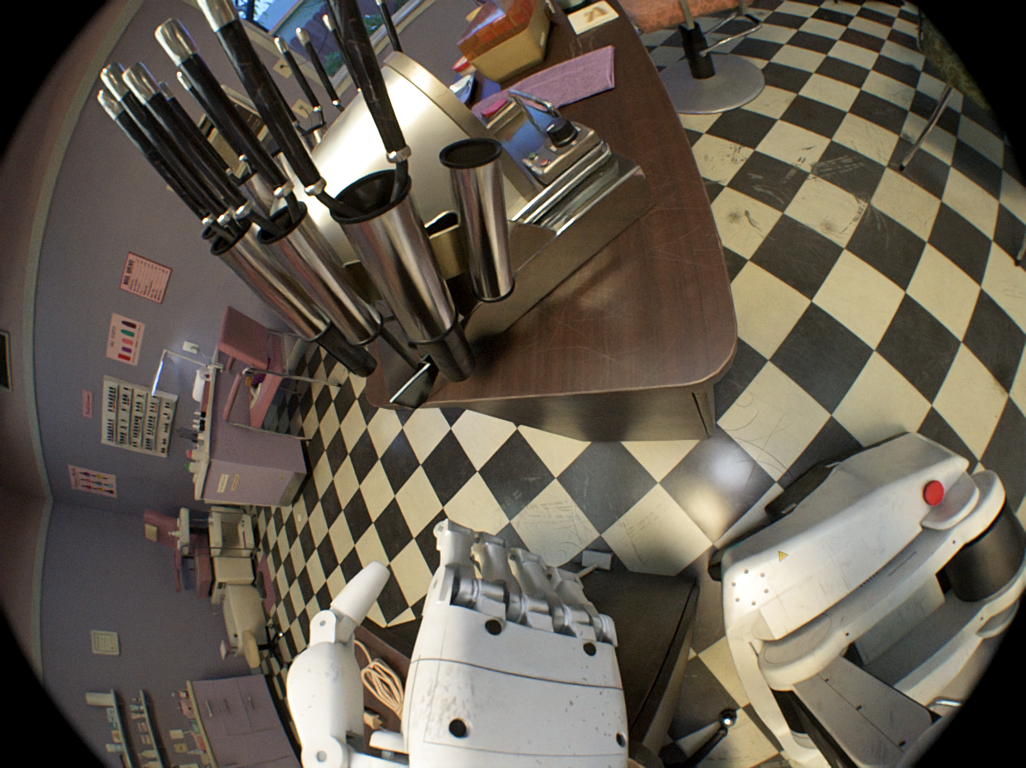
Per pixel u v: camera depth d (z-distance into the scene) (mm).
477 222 187
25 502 1076
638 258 283
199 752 1038
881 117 553
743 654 410
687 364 238
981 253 337
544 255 280
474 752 54
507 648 88
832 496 430
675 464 876
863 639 276
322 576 1763
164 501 2536
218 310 2010
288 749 1522
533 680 80
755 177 882
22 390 952
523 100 450
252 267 182
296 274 175
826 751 135
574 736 66
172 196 1333
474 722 61
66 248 925
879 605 237
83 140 658
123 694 932
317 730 58
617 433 804
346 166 213
